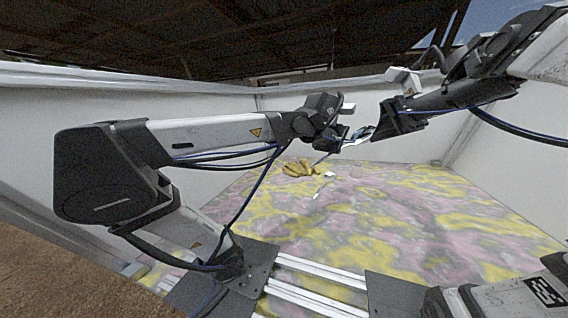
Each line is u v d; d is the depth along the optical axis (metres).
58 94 0.284
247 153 0.200
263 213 0.572
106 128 0.119
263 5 1.939
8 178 0.249
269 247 0.406
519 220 0.468
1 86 0.235
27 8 1.824
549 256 0.108
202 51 3.175
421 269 0.357
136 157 0.142
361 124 0.847
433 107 0.241
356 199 0.614
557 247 0.384
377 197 0.617
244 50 3.330
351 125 0.867
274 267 0.383
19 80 0.230
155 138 0.141
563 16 0.115
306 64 4.622
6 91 0.240
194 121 0.167
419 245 0.413
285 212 0.569
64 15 1.979
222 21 2.236
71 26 2.211
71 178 0.115
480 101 0.209
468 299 0.166
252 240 0.430
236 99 0.759
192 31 2.464
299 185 0.742
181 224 0.209
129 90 0.377
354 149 0.950
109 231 0.155
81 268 1.005
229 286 0.318
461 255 0.381
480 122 0.656
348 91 0.770
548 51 0.122
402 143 0.841
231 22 2.071
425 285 0.327
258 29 2.507
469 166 0.691
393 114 0.285
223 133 0.188
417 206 0.554
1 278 0.976
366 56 4.070
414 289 0.299
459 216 0.498
